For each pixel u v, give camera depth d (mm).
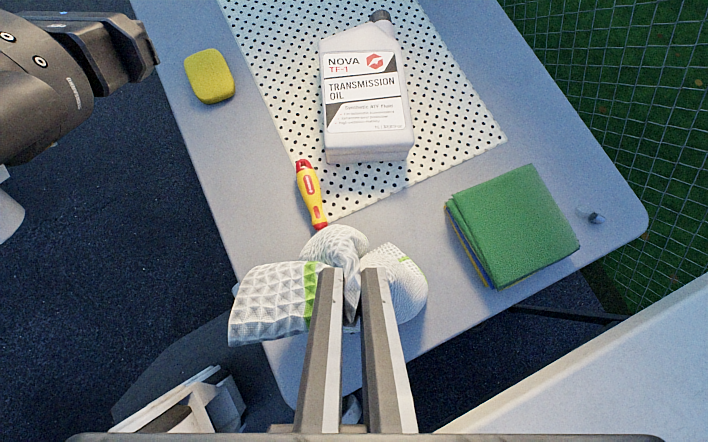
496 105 515
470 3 565
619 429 402
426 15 554
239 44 524
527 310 1050
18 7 1404
